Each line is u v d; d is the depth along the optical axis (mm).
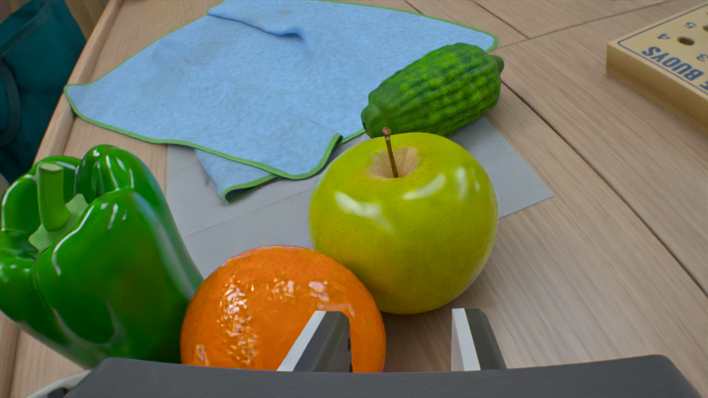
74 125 479
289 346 154
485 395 64
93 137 444
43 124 858
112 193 158
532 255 235
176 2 703
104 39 672
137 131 421
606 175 259
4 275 143
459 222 186
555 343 199
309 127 335
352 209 192
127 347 171
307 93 389
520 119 310
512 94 331
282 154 329
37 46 767
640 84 298
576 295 213
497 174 280
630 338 190
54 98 840
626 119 287
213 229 303
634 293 204
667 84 274
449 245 186
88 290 148
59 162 187
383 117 285
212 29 558
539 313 212
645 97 298
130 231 156
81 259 145
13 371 255
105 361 77
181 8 670
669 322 188
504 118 315
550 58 354
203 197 328
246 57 469
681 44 292
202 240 298
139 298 165
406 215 184
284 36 485
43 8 763
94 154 180
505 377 68
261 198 313
